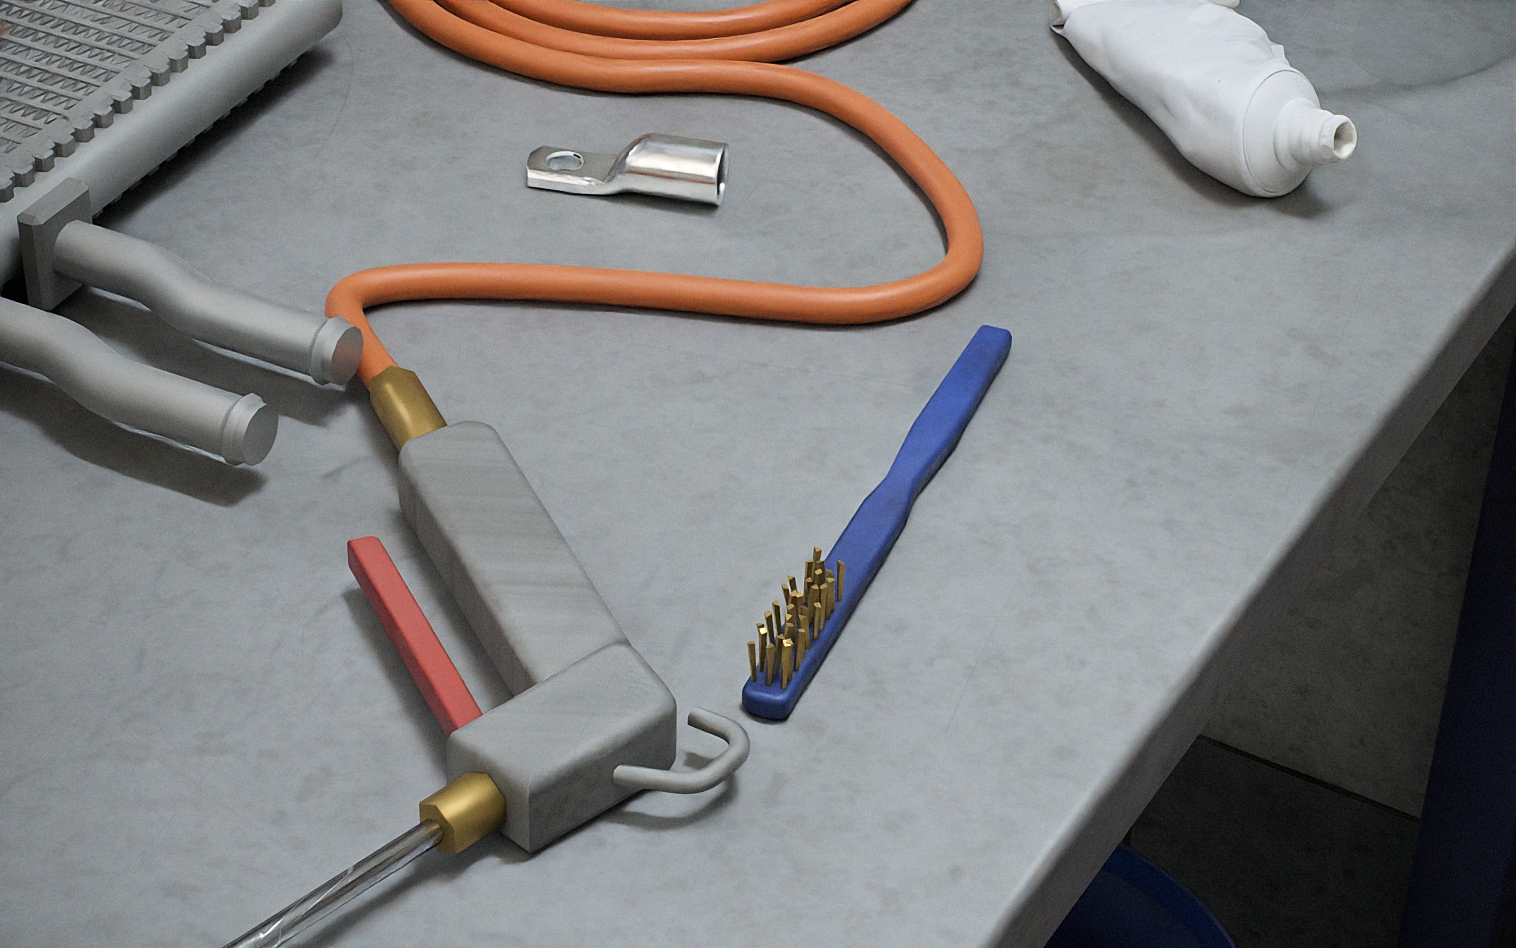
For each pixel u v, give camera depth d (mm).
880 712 752
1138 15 986
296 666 759
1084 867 738
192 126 925
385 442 832
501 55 984
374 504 811
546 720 713
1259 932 1498
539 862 708
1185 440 844
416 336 872
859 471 829
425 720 745
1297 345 882
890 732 747
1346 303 900
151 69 920
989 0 1037
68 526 800
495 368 861
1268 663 1413
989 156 958
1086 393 860
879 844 716
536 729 710
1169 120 954
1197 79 944
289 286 890
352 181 935
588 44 987
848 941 691
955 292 891
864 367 867
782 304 877
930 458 823
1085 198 941
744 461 831
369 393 850
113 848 708
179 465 822
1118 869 1358
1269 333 886
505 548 763
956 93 988
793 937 692
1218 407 857
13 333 828
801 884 705
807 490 821
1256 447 843
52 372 822
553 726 711
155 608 775
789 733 745
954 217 913
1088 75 1000
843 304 877
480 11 1002
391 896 698
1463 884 1351
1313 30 1027
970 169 952
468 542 765
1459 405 1295
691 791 712
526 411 846
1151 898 1351
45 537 796
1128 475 831
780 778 733
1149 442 843
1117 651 773
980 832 720
